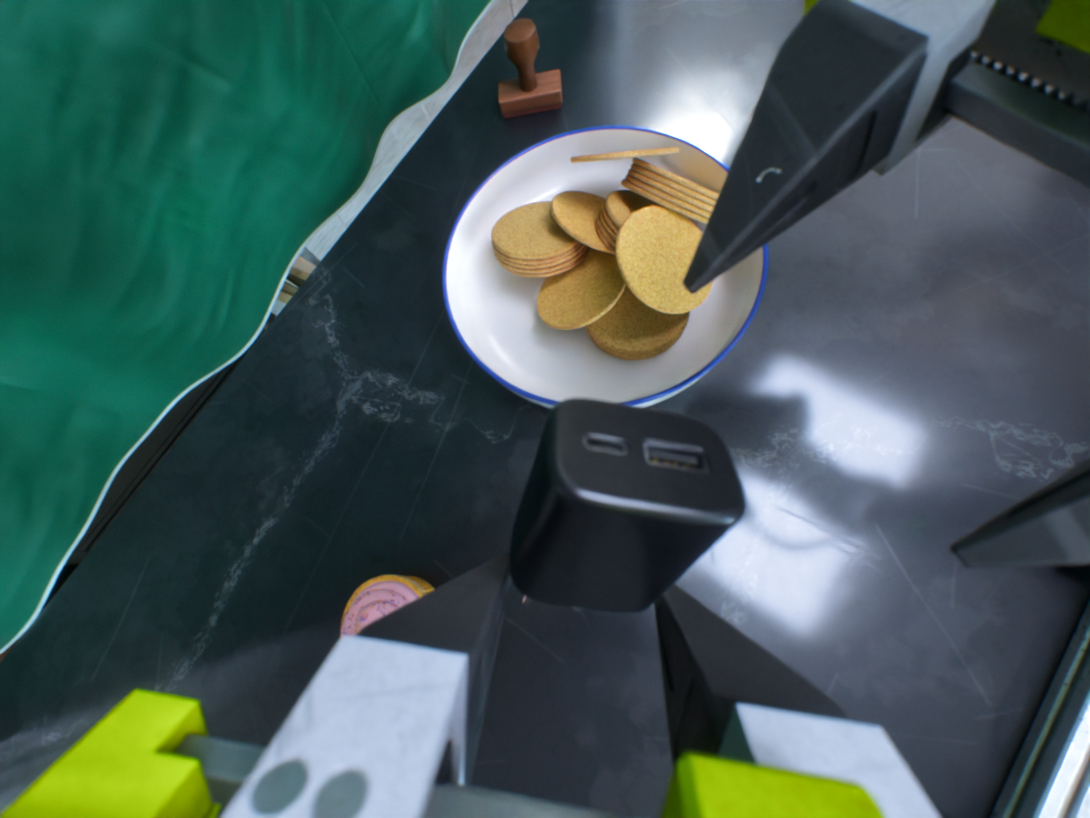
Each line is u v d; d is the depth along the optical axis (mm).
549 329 322
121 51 240
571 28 410
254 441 352
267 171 334
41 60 218
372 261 379
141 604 331
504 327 325
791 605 259
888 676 242
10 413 286
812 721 66
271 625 310
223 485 346
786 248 317
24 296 250
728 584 267
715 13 385
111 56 238
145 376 340
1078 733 208
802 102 94
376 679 66
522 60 343
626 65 387
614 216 270
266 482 340
